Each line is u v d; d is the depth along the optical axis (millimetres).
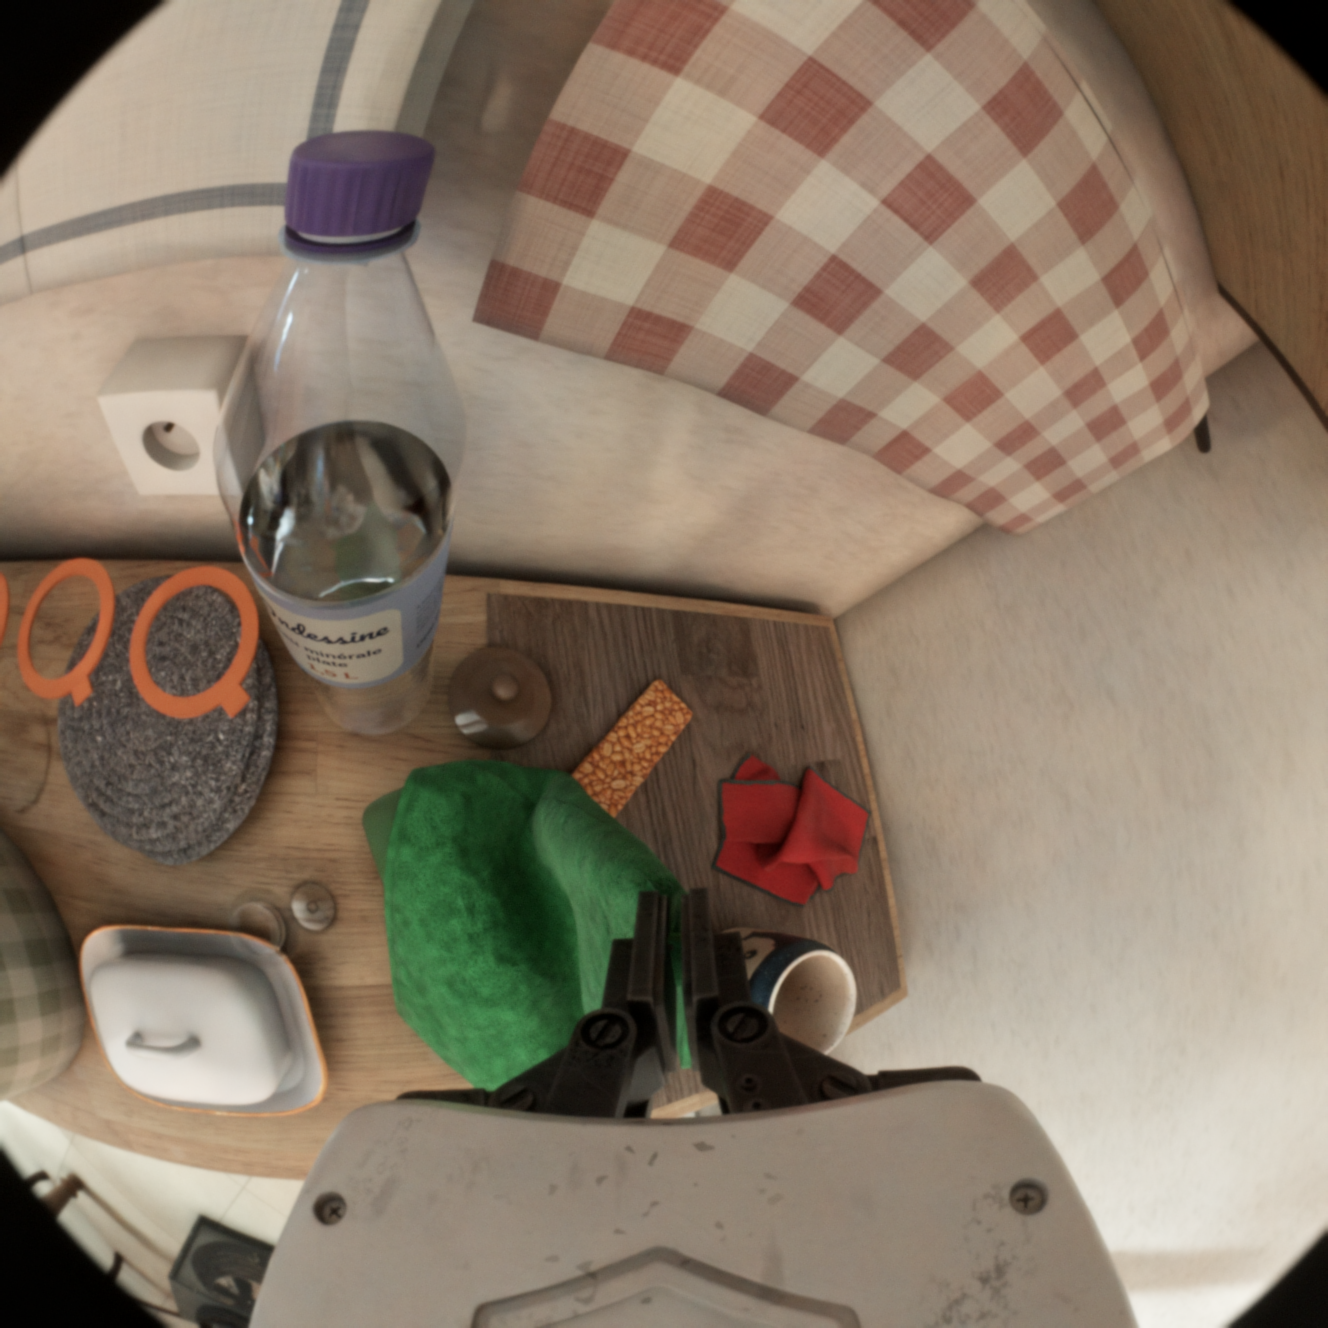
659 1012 83
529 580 430
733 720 445
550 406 254
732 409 281
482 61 74
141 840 154
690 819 387
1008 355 166
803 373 173
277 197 60
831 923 417
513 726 327
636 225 108
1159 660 296
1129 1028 254
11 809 94
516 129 106
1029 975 361
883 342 159
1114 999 278
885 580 551
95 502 162
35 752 122
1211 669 253
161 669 192
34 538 139
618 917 145
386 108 51
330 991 210
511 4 54
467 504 317
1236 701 232
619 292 130
